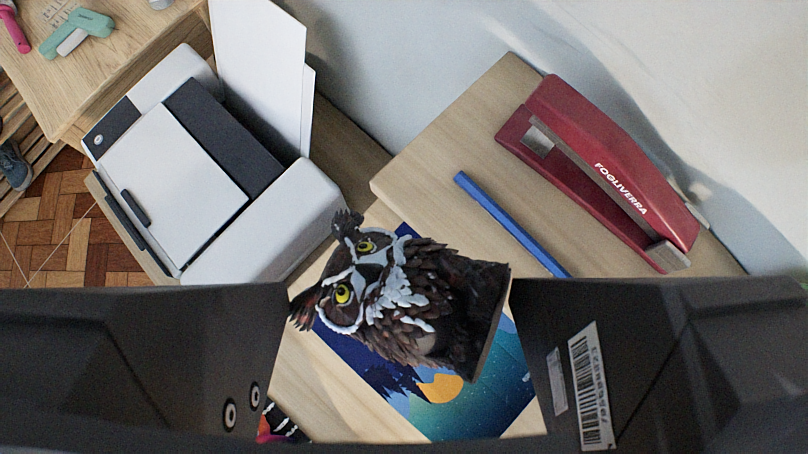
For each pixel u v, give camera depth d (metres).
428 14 0.348
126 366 0.051
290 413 0.425
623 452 0.063
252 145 0.600
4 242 1.351
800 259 0.215
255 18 0.485
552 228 0.270
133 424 0.050
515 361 0.440
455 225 0.269
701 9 0.165
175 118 0.606
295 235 0.575
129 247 0.688
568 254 0.266
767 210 0.216
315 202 0.580
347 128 0.744
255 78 0.585
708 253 0.266
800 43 0.139
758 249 0.244
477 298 0.120
